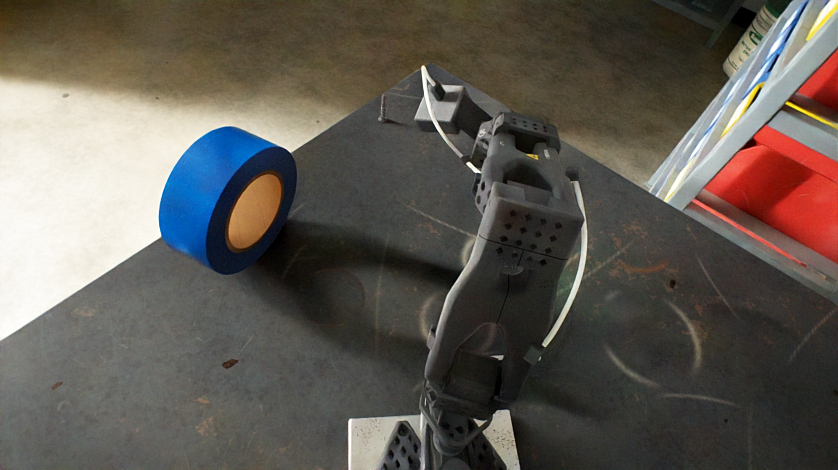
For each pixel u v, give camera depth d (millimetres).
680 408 451
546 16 2628
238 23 2170
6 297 1288
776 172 760
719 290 543
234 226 464
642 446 425
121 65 1892
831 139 631
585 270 531
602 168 636
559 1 2753
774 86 632
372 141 602
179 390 395
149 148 1664
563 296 506
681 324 508
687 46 2664
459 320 275
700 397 461
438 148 612
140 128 1712
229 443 377
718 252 577
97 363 398
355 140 598
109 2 2121
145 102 1792
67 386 384
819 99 660
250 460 373
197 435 377
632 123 2166
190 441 374
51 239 1407
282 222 493
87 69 1850
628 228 578
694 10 2629
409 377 430
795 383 486
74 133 1654
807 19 822
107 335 413
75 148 1617
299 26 2227
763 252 789
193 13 2165
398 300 474
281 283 466
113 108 1750
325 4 2370
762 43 1402
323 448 385
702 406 456
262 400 400
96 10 2074
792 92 624
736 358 493
